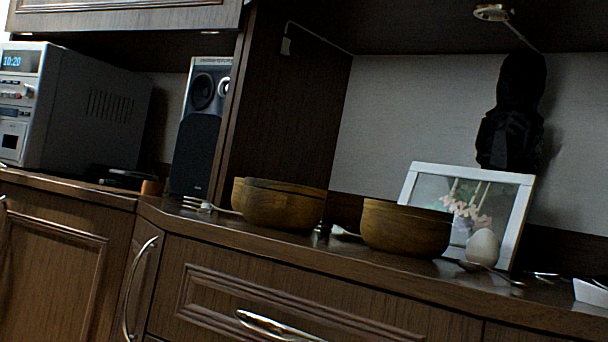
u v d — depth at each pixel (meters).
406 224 0.825
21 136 1.514
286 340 0.645
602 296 0.632
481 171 0.999
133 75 1.703
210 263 0.763
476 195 0.990
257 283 0.713
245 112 1.204
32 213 1.244
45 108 1.524
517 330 0.546
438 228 0.834
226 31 1.235
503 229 0.941
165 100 1.847
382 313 0.612
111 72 1.650
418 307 0.590
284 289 0.689
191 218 0.801
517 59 1.117
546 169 1.159
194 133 1.319
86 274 1.113
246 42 1.202
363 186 1.389
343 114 1.452
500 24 1.077
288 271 0.689
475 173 1.004
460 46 1.242
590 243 1.086
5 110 1.578
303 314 0.664
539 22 1.037
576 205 1.120
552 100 1.172
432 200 1.028
